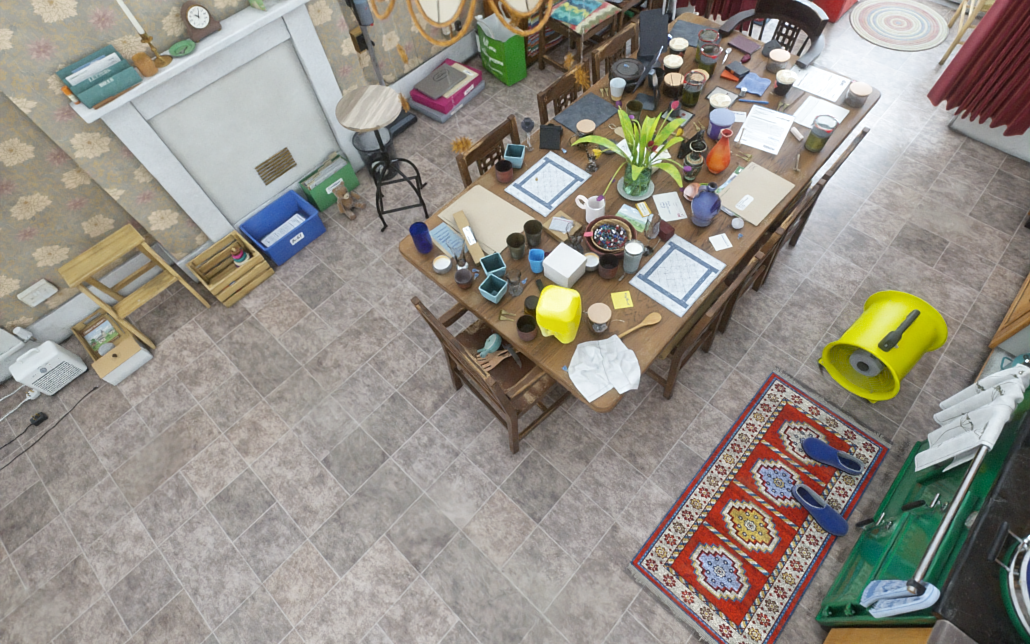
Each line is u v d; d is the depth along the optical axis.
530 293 2.254
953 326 2.885
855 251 3.166
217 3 2.557
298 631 2.323
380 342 3.032
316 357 3.005
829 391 2.739
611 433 2.691
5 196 2.573
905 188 3.388
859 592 1.937
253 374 2.973
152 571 2.480
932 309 2.490
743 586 2.311
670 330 2.128
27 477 2.744
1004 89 3.201
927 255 3.124
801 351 2.860
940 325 2.503
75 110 2.321
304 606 2.371
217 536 2.544
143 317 3.210
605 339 2.114
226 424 2.831
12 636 2.375
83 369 3.005
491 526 2.498
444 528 2.505
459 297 2.264
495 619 2.305
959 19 4.227
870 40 4.147
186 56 2.473
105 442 2.817
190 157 2.861
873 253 3.152
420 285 3.216
